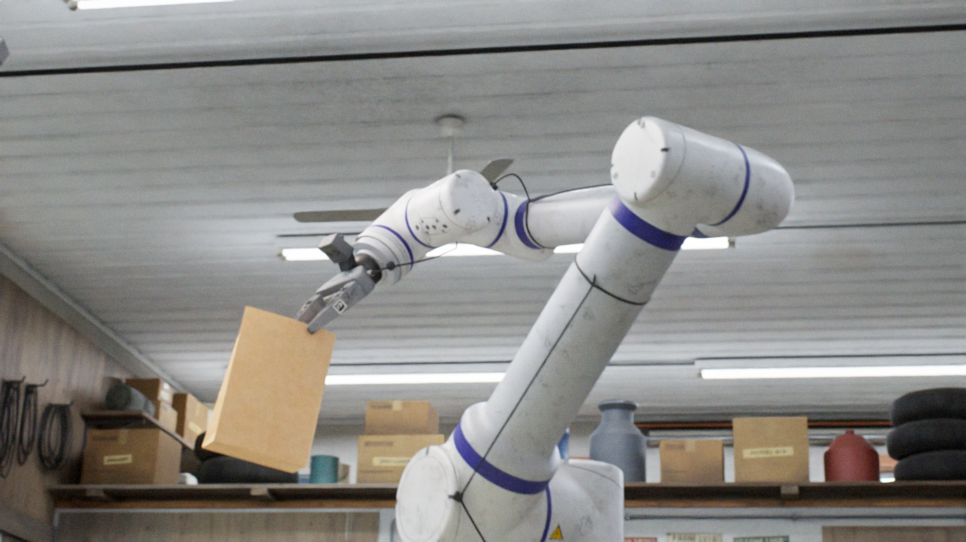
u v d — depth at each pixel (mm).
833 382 11765
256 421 2627
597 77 7313
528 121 7727
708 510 9472
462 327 10767
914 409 9317
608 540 2584
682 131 2299
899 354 11077
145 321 10907
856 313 10292
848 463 9340
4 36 7125
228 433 2606
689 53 7069
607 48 7015
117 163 8411
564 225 2709
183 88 7549
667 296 10101
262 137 8046
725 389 11958
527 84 7402
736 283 9835
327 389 12382
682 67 7170
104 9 6866
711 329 10694
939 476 9131
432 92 7511
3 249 9593
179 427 11457
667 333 10753
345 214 7673
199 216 9079
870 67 7137
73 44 7175
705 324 10599
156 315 10794
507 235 2828
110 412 10532
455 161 8199
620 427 9666
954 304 10040
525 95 7497
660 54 7086
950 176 8205
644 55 7100
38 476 9938
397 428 9786
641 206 2311
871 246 9181
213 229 9262
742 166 2333
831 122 7675
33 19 6969
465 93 7509
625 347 11128
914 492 9305
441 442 9711
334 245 2783
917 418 9334
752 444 9398
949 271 9521
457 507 2450
